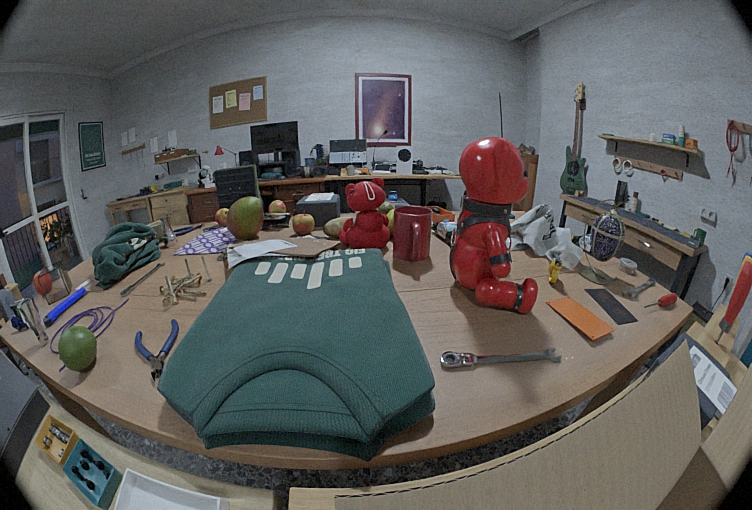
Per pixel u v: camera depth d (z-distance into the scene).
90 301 0.296
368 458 0.156
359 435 0.161
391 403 0.183
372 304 0.307
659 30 0.527
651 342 0.210
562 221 1.701
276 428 0.160
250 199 0.565
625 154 1.316
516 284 0.326
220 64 2.202
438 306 0.359
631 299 0.312
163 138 2.408
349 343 0.247
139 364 0.207
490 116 2.832
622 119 1.255
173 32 1.666
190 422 0.157
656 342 0.205
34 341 0.137
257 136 2.310
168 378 0.169
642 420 0.053
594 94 1.476
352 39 2.323
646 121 1.020
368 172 2.535
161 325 0.284
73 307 0.262
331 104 2.612
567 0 1.199
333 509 0.126
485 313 0.337
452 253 0.388
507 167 0.264
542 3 1.426
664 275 1.025
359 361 0.225
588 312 0.298
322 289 0.346
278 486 0.576
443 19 2.255
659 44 0.600
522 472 0.053
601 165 1.607
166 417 0.157
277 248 0.472
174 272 0.442
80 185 1.715
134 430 0.140
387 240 0.550
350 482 0.623
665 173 0.937
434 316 0.337
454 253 0.383
